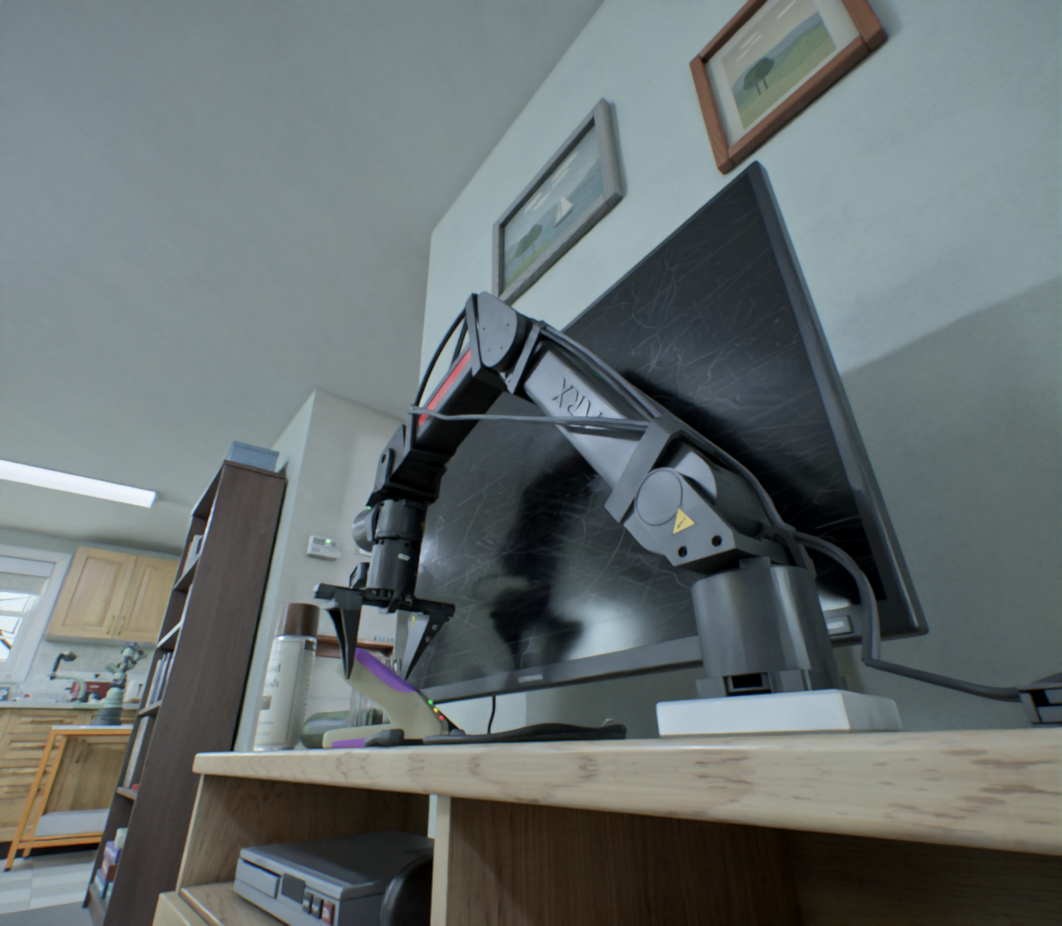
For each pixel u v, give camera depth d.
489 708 0.957
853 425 0.372
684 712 0.248
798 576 0.259
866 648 0.229
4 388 2.733
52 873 2.982
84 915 2.173
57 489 3.780
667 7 1.111
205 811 0.783
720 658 0.256
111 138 1.634
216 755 0.723
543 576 0.596
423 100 1.553
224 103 1.551
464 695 0.664
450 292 1.649
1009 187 0.530
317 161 1.710
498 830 0.335
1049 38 0.537
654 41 1.115
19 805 3.505
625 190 1.054
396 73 1.490
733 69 0.887
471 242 1.623
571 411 0.406
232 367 2.622
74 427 3.072
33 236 1.937
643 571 0.480
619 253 1.014
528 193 1.356
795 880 0.494
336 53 1.444
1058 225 0.490
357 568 0.687
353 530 0.707
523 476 0.681
